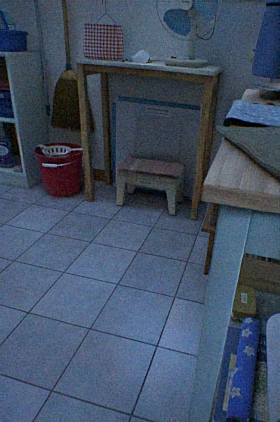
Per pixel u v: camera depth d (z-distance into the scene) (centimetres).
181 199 208.2
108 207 198.1
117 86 198.5
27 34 189.5
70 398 94.3
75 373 101.6
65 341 111.9
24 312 121.8
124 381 100.4
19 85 186.6
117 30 157.6
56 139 225.9
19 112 191.1
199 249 165.3
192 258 158.2
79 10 183.2
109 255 156.0
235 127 55.3
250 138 47.9
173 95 192.8
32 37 196.8
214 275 42.7
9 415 89.0
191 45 164.4
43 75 200.1
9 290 131.2
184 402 95.8
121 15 179.2
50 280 138.2
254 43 170.0
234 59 176.0
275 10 131.5
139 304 129.3
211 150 202.5
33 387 96.4
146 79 192.3
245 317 93.5
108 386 98.6
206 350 49.7
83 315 122.6
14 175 211.6
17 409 90.4
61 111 206.7
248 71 177.1
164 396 97.0
